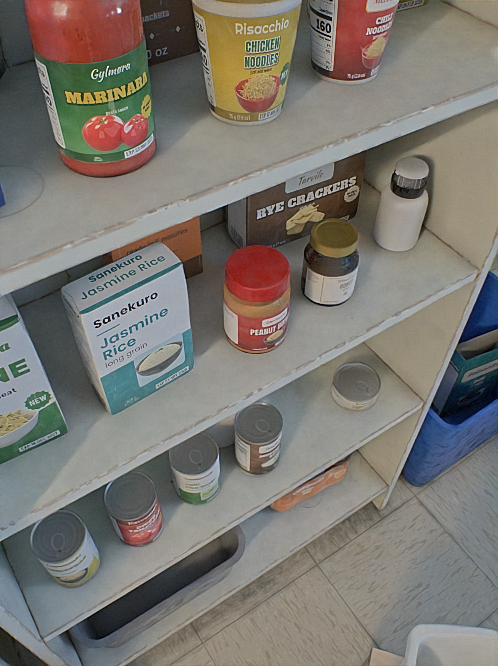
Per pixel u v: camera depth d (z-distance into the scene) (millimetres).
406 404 1073
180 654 1225
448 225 839
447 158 787
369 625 1266
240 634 1253
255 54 444
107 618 1146
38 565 880
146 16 531
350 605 1293
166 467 988
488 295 1523
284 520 1284
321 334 745
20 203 430
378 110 519
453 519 1422
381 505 1415
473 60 587
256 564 1222
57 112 411
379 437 1280
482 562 1355
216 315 764
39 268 399
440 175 811
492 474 1499
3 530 581
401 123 516
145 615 1033
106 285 559
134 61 395
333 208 851
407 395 1086
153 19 537
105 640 1005
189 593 1062
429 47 603
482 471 1505
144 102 423
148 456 646
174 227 729
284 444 1019
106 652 1109
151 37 548
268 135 490
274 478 978
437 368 1003
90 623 1136
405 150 847
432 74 565
